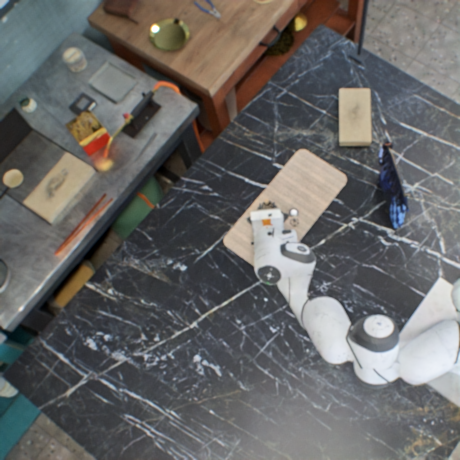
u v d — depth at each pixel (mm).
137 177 1810
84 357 1722
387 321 1242
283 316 1747
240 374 1693
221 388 1681
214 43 1957
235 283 1786
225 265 1806
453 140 1930
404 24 3025
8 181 1754
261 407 1660
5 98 1903
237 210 1867
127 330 1746
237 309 1758
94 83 1912
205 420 1653
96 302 1778
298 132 1957
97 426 1655
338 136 1947
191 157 2111
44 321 1868
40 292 1702
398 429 1630
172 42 1961
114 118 1870
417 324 1715
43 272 1701
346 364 1694
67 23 1951
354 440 1624
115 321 1756
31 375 1709
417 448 1612
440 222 1834
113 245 2658
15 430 2212
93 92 1905
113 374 1703
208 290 1781
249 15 1992
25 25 1809
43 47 1920
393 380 1319
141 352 1722
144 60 2117
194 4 2014
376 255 1803
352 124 1926
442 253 1800
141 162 1814
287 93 2009
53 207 1737
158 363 1710
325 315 1334
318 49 2067
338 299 1760
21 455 2363
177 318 1754
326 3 2847
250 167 1917
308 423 1642
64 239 1734
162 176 2769
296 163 1913
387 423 1636
